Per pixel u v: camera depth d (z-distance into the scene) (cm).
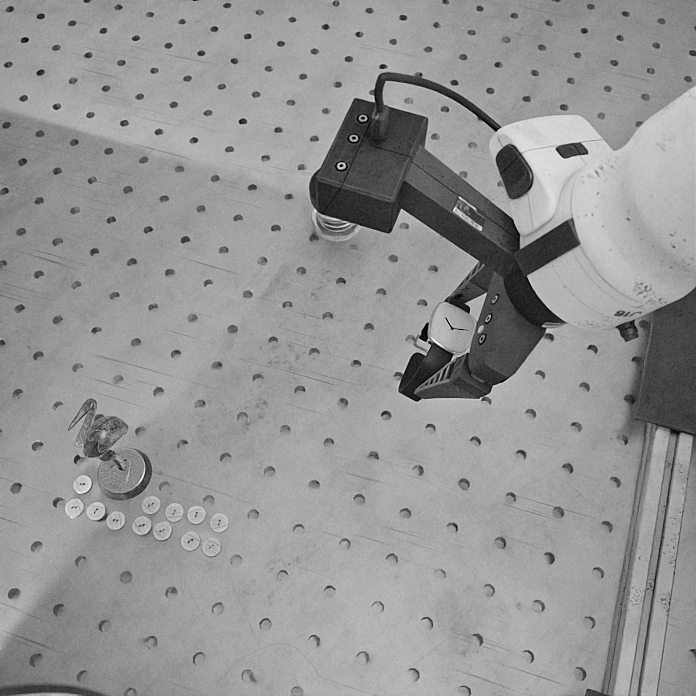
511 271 49.6
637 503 85.3
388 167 45.3
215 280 100.1
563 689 78.9
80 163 108.5
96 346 96.3
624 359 94.4
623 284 41.8
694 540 85.0
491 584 83.4
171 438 91.0
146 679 80.0
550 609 82.2
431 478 88.5
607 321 45.4
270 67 116.0
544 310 48.8
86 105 112.9
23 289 100.0
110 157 108.8
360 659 81.6
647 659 76.2
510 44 116.6
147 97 113.4
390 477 88.6
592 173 42.5
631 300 42.7
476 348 51.9
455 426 91.1
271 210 104.5
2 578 84.5
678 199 36.7
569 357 94.6
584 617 81.8
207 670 80.2
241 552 85.3
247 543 85.7
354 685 79.4
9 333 97.3
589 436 90.3
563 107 112.1
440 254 101.2
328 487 88.2
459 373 52.8
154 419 92.1
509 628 81.5
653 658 76.2
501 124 110.2
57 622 82.5
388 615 82.2
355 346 95.7
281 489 88.2
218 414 92.2
